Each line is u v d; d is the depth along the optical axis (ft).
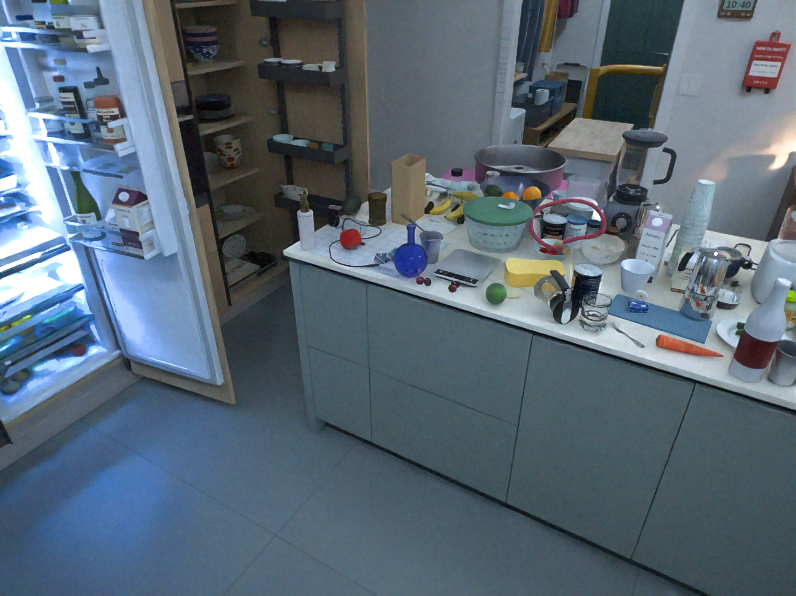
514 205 6.490
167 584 6.221
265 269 11.472
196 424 8.357
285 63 8.930
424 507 7.105
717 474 5.097
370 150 15.363
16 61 6.470
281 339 10.227
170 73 8.027
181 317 7.452
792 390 4.532
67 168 6.275
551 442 5.948
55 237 7.544
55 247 7.922
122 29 5.513
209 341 7.543
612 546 6.190
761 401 4.743
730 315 5.485
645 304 5.535
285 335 10.336
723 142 10.983
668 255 6.481
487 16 12.170
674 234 7.054
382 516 6.988
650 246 5.847
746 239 6.978
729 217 11.542
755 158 10.832
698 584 5.808
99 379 8.559
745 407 4.669
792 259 5.398
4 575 6.306
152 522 6.904
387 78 14.092
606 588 6.197
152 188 6.297
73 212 6.974
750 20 9.914
